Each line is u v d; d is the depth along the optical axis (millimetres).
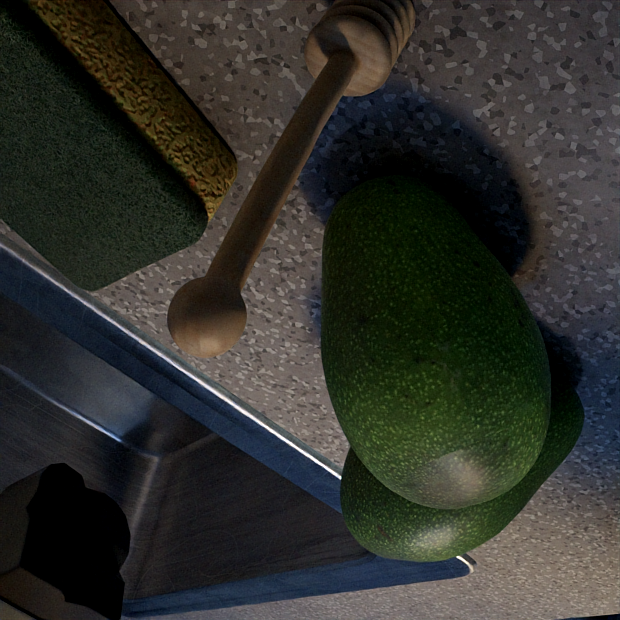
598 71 147
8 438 624
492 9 136
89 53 133
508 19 138
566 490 342
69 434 680
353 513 248
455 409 176
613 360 249
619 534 375
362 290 173
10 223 173
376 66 130
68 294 245
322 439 334
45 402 657
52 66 125
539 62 148
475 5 136
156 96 154
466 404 176
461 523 241
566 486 338
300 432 330
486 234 204
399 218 171
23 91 130
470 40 144
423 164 182
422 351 171
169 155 161
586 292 220
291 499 554
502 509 246
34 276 235
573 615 503
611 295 219
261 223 104
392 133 173
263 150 182
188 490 691
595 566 419
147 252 183
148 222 172
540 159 175
